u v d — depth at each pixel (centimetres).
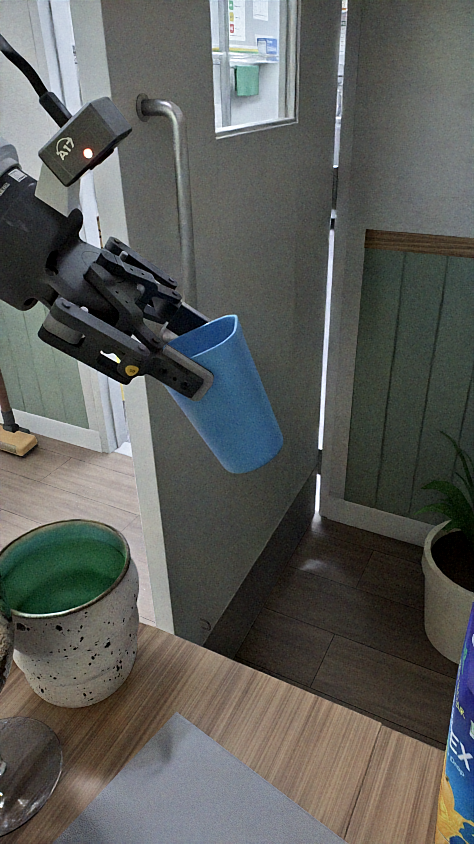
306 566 179.1
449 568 142.7
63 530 40.1
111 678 38.0
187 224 77.6
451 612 139.6
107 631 34.9
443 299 147.3
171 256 86.1
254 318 118.6
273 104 415.8
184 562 111.6
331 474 189.4
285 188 119.6
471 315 145.9
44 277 34.6
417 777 35.1
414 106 131.1
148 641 44.1
